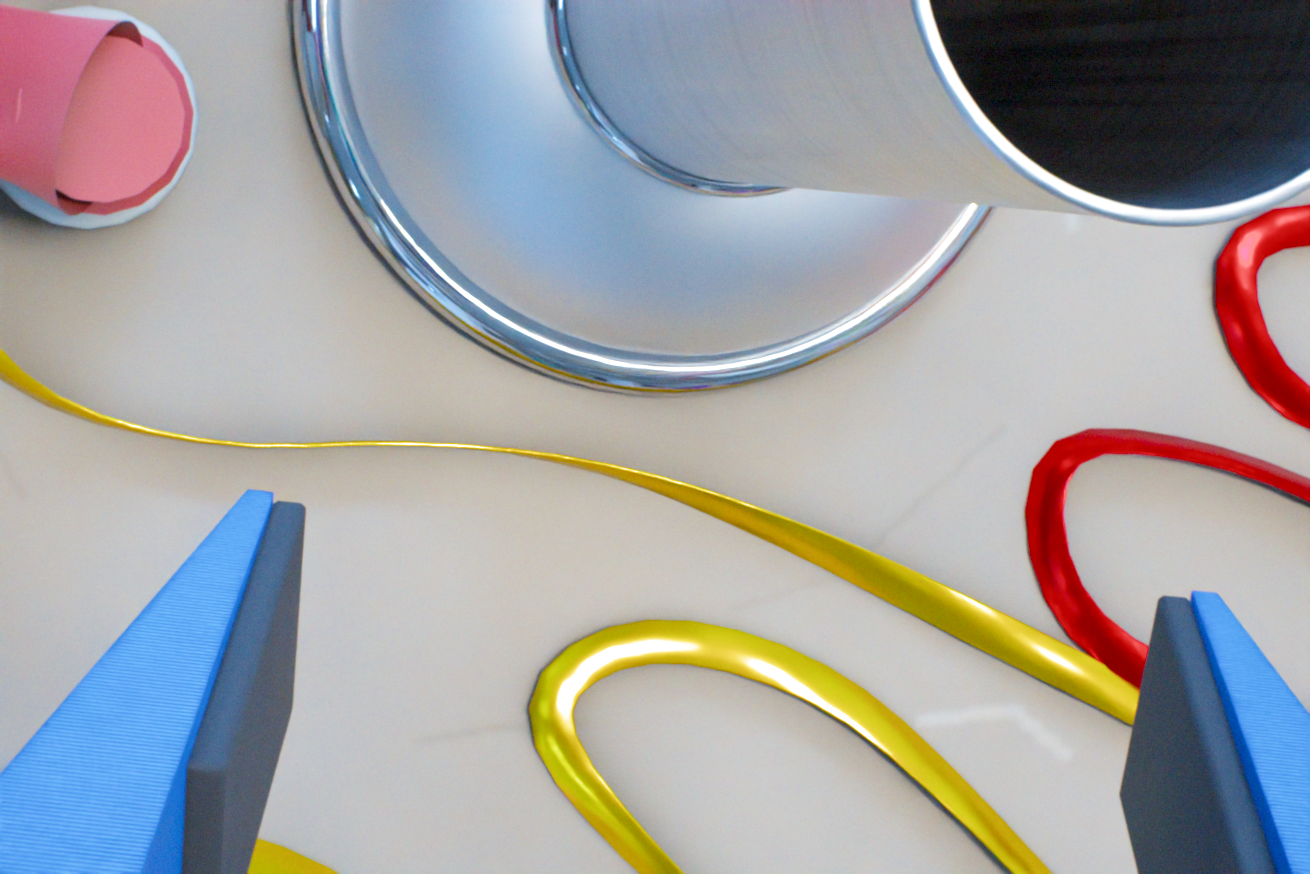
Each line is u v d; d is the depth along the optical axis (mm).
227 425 334
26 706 332
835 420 350
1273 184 201
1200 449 359
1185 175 218
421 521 340
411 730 343
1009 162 196
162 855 142
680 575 348
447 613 342
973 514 355
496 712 345
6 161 287
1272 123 215
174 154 289
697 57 256
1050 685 360
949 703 357
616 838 348
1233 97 225
